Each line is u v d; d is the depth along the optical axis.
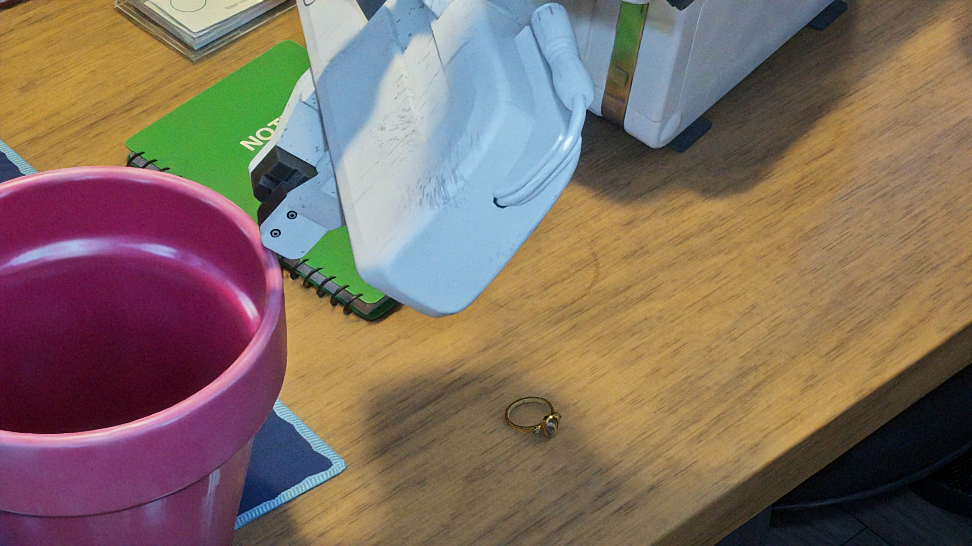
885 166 1.059
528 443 0.936
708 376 0.963
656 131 1.037
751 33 1.065
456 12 0.732
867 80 1.103
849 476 1.314
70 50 1.118
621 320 0.987
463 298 0.716
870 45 1.123
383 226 0.709
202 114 1.067
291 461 0.927
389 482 0.921
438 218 0.697
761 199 1.042
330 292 0.996
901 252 1.018
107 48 1.119
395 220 0.705
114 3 1.145
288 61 1.095
